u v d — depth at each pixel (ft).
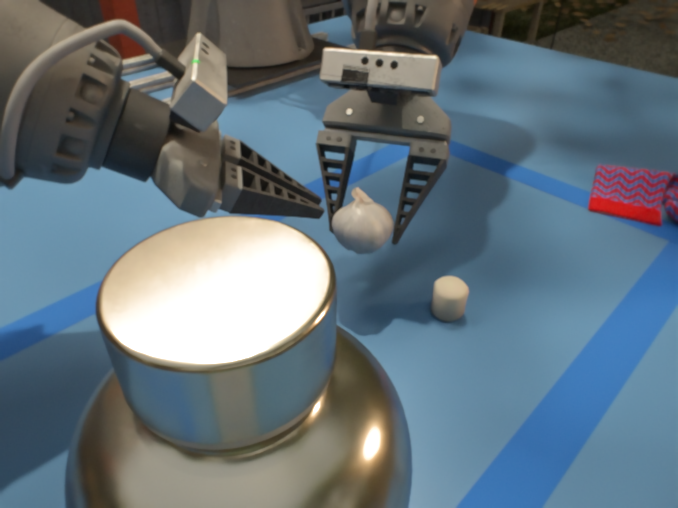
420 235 1.875
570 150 2.429
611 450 1.204
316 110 2.772
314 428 0.360
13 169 1.013
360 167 2.273
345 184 1.527
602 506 1.100
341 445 0.359
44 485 1.123
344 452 0.357
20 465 1.159
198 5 3.003
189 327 0.293
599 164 2.195
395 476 0.377
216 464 0.336
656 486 1.137
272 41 3.009
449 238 1.862
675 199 2.030
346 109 1.503
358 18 1.493
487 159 2.346
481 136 2.539
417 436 1.228
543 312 1.566
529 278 1.691
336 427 0.366
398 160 2.329
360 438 0.368
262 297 0.314
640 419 1.272
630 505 1.103
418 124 1.443
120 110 1.084
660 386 1.352
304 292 0.318
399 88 1.304
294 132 2.551
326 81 1.356
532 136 2.546
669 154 2.408
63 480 1.132
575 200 2.075
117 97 1.085
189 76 1.020
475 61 3.459
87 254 1.765
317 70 3.280
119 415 0.373
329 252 1.789
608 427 1.253
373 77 1.315
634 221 1.960
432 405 1.297
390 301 1.597
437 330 1.502
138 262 0.339
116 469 0.345
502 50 3.661
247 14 2.923
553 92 3.022
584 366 1.401
